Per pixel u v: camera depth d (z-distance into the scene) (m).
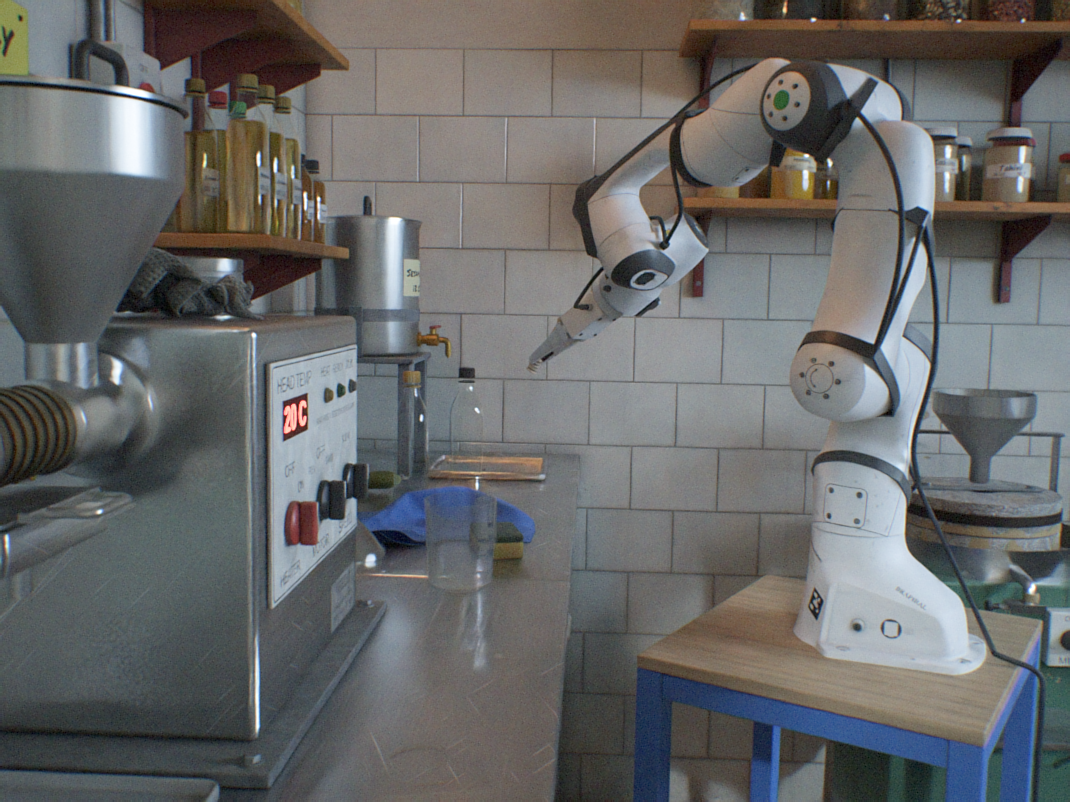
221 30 1.520
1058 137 2.293
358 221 2.011
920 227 1.183
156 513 0.809
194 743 0.823
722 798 2.477
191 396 0.799
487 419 2.417
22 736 0.830
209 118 1.783
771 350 2.369
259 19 1.571
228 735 0.824
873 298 1.195
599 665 2.461
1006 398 1.963
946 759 1.042
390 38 2.344
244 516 0.806
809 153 1.237
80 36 1.334
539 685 0.989
